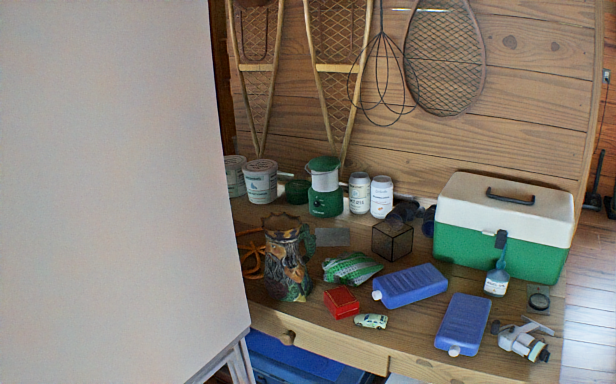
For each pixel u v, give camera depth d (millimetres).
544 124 951
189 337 581
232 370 759
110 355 448
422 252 1039
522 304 800
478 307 768
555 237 794
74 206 387
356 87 1151
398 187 1256
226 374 1353
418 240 1095
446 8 957
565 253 793
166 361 541
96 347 427
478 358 678
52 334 369
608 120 2497
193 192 548
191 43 490
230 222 627
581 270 1961
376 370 793
